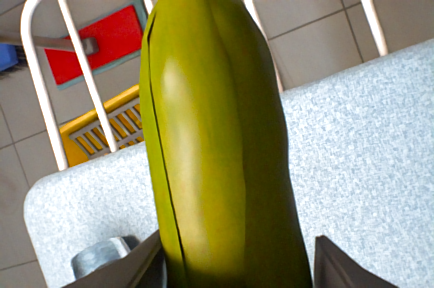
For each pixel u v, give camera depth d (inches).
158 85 5.83
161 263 6.31
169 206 5.89
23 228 68.19
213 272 5.75
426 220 14.02
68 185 18.47
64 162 19.43
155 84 5.86
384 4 47.43
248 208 5.72
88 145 53.75
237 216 5.73
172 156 5.82
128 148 17.65
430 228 14.01
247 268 5.69
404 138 13.93
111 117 49.09
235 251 5.73
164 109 5.82
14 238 69.07
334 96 14.47
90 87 18.46
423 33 46.55
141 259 5.74
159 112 5.87
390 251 14.51
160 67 5.82
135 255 5.85
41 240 19.34
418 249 14.21
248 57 5.81
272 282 5.80
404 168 14.04
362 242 14.77
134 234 17.71
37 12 62.26
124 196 17.63
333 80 14.52
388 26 47.58
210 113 5.67
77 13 60.13
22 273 69.44
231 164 5.70
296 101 14.93
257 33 6.04
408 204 14.14
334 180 14.81
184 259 5.87
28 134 65.55
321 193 15.01
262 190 5.79
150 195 17.23
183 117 5.72
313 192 15.10
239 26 5.84
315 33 50.16
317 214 15.15
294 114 14.97
